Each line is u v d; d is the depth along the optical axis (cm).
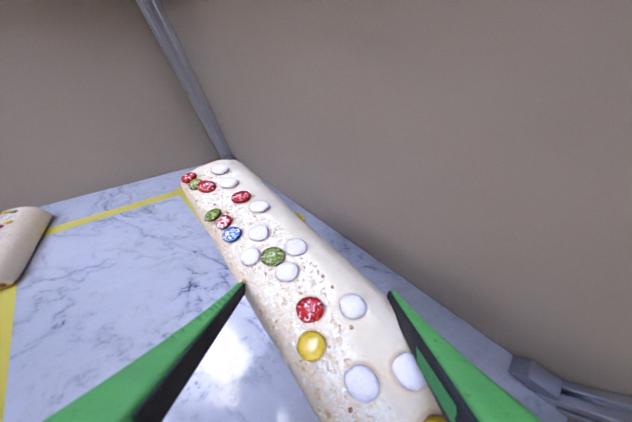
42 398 26.4
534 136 14.1
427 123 18.6
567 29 10.6
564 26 10.6
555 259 18.3
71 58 40.0
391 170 25.4
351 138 26.7
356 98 22.3
